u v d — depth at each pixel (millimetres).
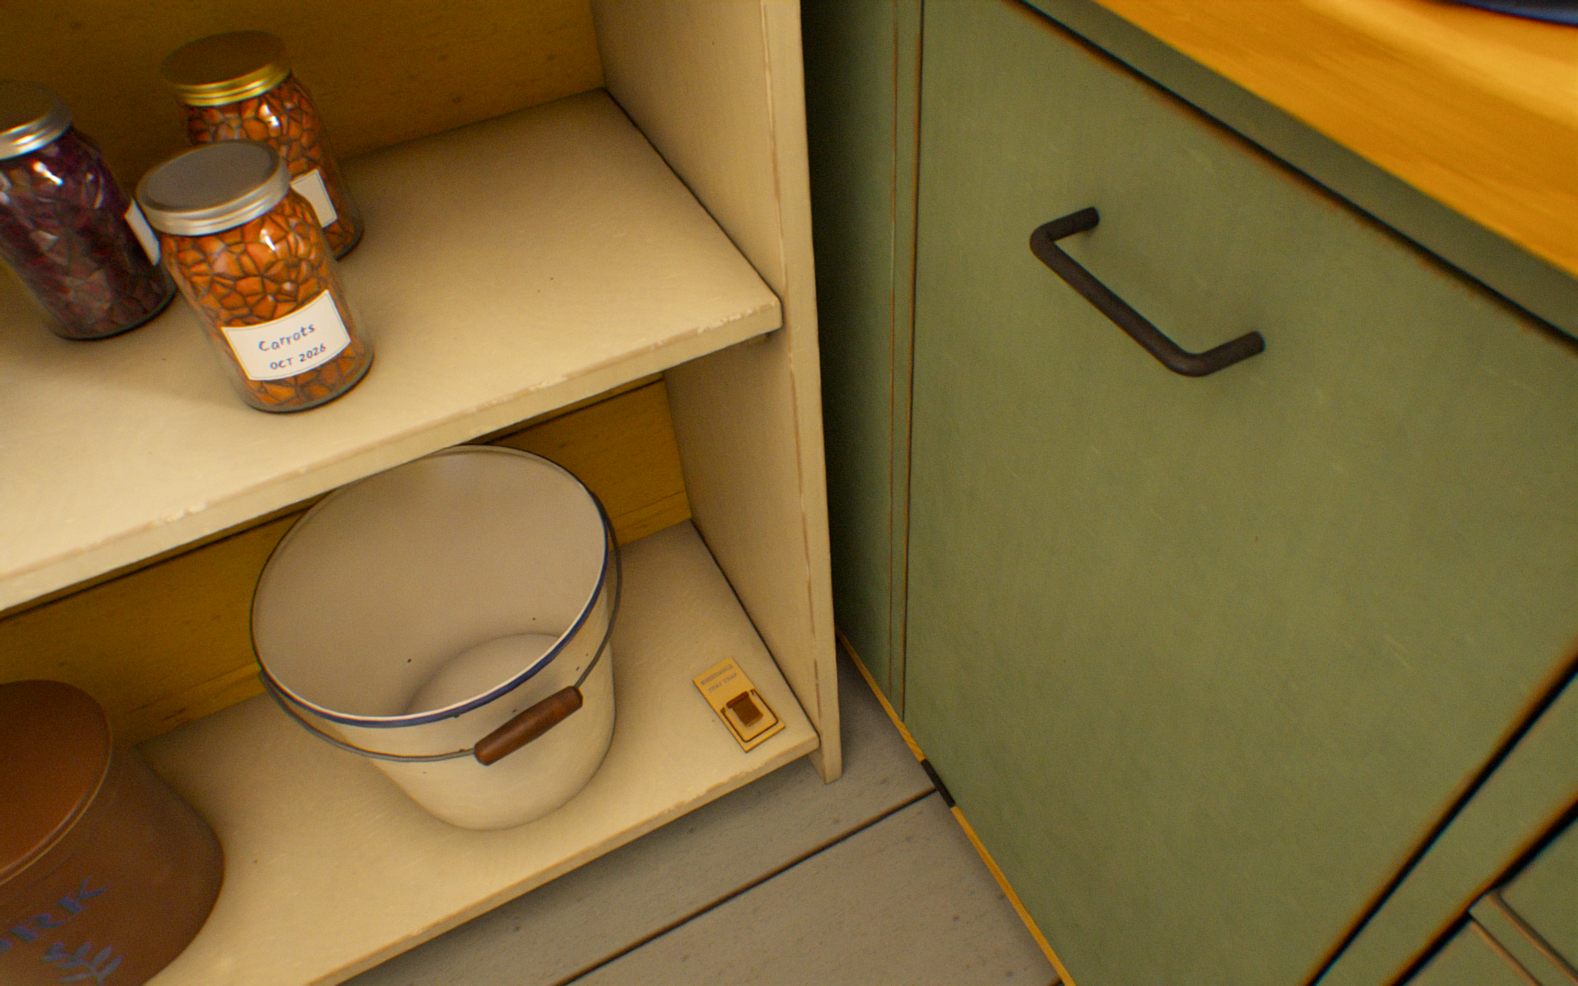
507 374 634
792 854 1072
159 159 760
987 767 864
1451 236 322
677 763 1034
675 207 746
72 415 630
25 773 811
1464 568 363
